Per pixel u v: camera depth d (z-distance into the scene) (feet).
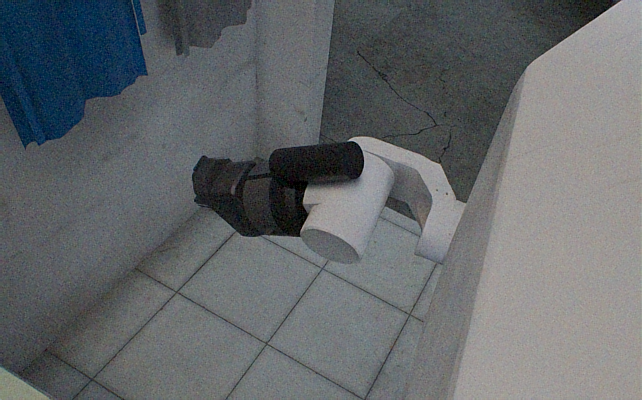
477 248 0.314
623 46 0.344
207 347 4.480
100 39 3.036
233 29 4.596
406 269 5.413
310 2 4.443
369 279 5.248
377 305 5.055
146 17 3.601
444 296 0.463
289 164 1.545
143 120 4.058
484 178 0.458
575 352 0.197
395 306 5.082
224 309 4.752
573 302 0.215
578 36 0.400
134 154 4.145
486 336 0.232
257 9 4.758
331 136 6.662
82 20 2.917
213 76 4.644
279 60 5.036
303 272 5.172
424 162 1.584
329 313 4.906
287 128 5.616
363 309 4.998
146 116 4.069
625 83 0.310
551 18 10.211
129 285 4.756
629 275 0.207
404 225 5.829
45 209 3.559
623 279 0.207
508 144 0.353
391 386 4.518
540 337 0.213
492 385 0.210
